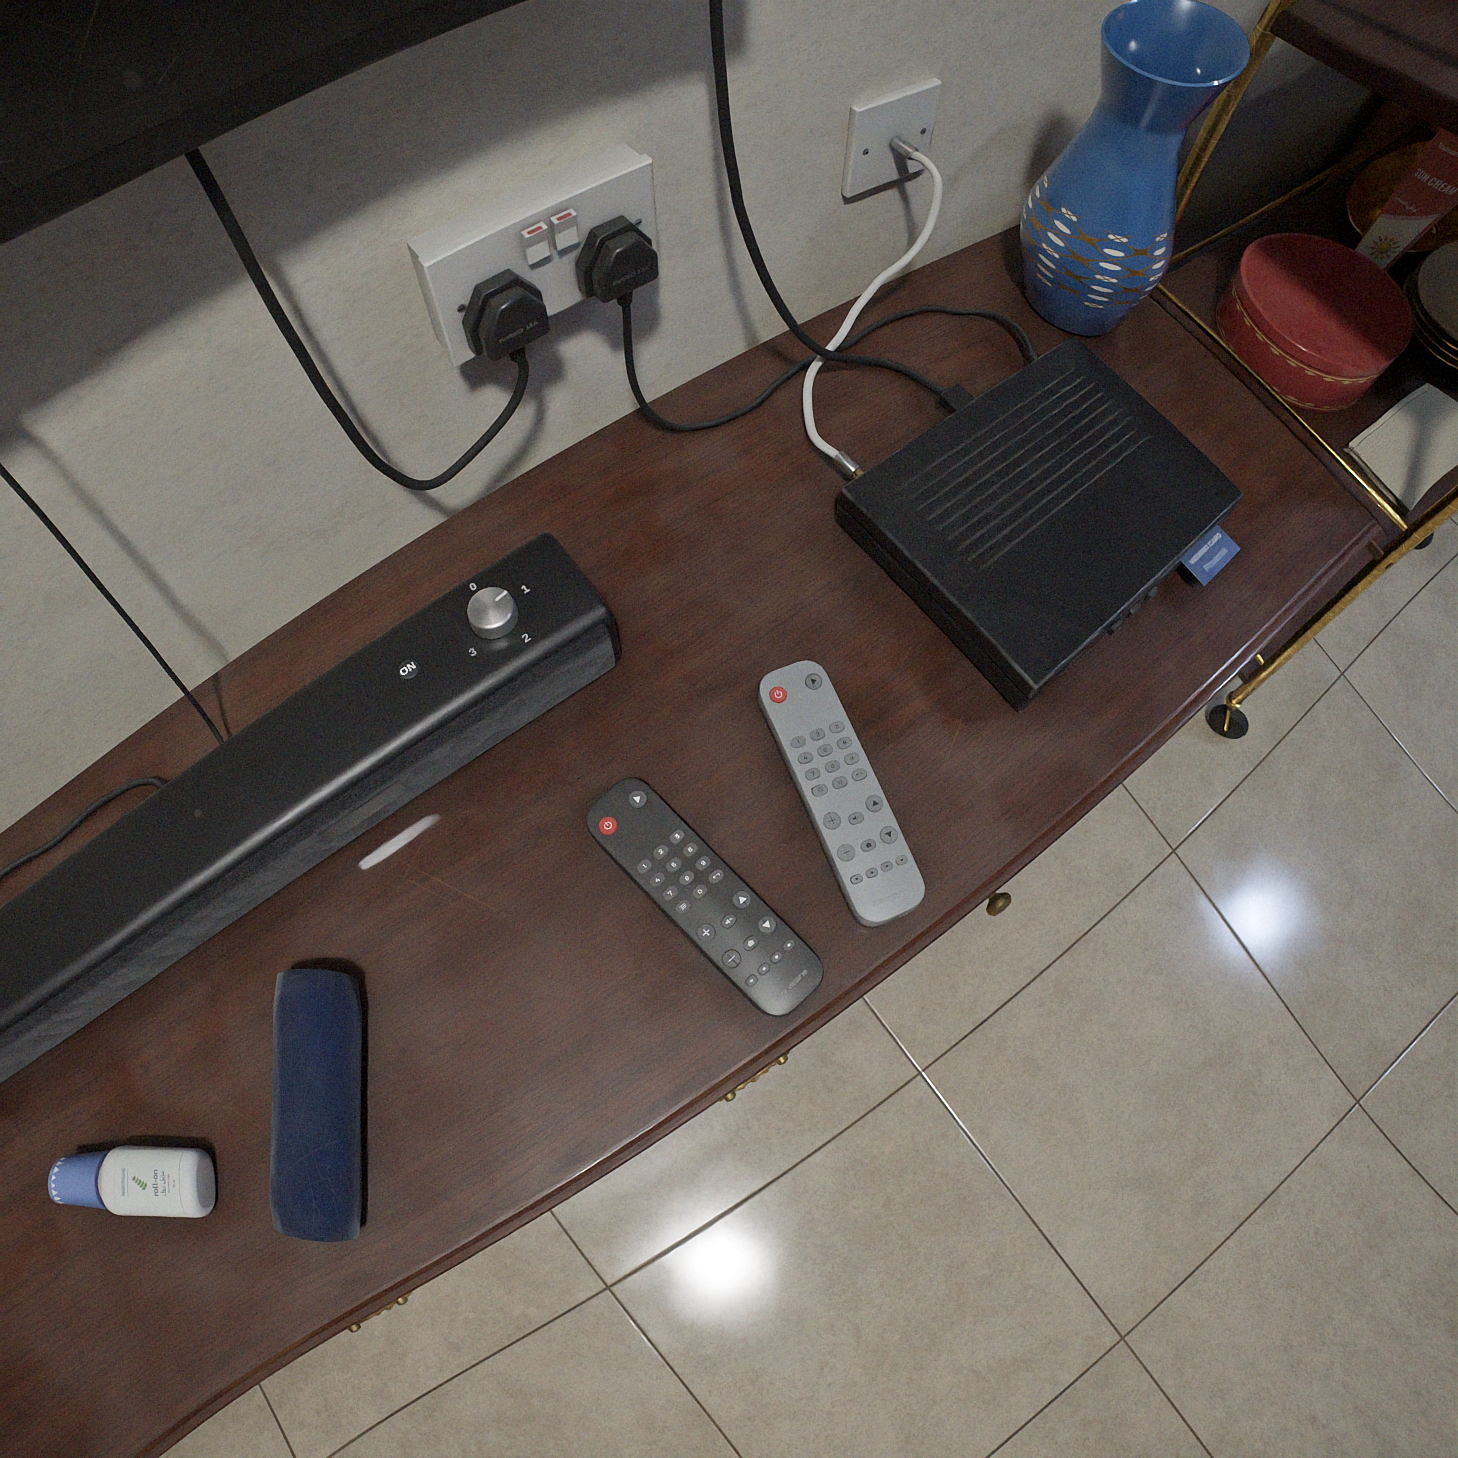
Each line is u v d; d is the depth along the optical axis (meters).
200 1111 0.548
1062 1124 1.040
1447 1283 0.951
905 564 0.639
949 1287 0.975
